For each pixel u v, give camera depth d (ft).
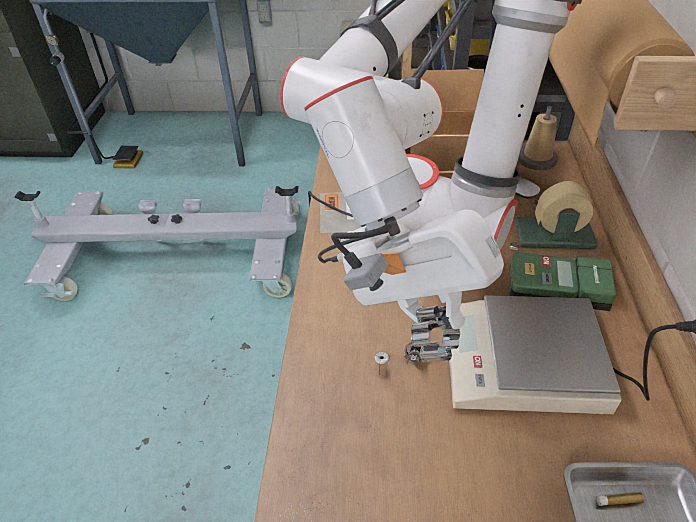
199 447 6.185
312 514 2.713
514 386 2.943
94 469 6.029
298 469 2.878
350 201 1.969
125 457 6.120
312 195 4.497
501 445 2.947
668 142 3.394
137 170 10.060
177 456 6.115
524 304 3.348
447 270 1.892
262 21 10.031
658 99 2.676
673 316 3.162
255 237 7.876
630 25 2.870
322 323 3.570
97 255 8.468
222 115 11.396
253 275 7.363
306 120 2.374
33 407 6.597
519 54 2.856
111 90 11.321
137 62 10.877
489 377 3.059
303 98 2.289
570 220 3.864
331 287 3.794
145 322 7.497
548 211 3.875
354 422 3.063
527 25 2.775
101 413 6.519
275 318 7.495
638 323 3.510
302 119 2.384
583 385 2.937
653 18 2.869
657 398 3.125
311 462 2.904
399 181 1.906
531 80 2.922
